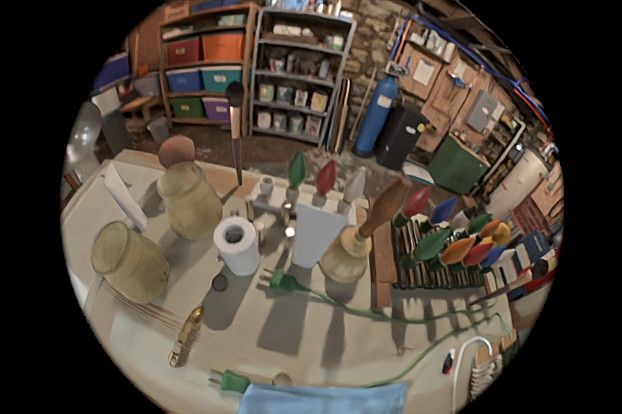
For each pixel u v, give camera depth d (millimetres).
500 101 1203
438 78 1392
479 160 1672
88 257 111
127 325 104
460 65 1147
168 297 154
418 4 676
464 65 1122
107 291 114
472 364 136
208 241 221
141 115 1524
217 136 1870
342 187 1680
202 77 1484
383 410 104
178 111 1732
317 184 245
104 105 541
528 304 240
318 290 213
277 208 274
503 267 1045
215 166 322
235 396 102
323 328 180
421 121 1574
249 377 123
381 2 904
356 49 1438
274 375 130
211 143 1755
